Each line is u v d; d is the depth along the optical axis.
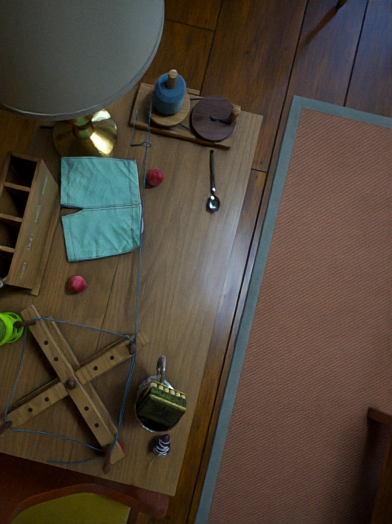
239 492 1.395
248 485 1.396
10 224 0.617
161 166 0.723
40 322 0.647
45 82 0.363
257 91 1.466
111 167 0.712
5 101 0.399
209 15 1.479
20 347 0.709
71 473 0.777
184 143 0.725
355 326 1.420
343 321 1.421
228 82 1.467
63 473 0.768
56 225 0.716
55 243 0.717
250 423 1.406
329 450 1.401
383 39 1.473
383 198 1.440
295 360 1.415
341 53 1.471
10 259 0.623
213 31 1.477
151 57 0.410
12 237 0.663
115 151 0.724
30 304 0.712
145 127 0.712
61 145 0.704
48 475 0.745
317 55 1.471
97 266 0.715
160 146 0.725
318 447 1.401
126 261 0.715
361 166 1.446
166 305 0.712
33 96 0.381
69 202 0.709
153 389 0.563
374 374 1.412
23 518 0.857
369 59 1.470
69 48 0.333
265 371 1.414
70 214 0.711
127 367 0.707
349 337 1.418
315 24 1.476
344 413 1.406
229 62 1.471
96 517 0.859
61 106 0.395
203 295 0.712
